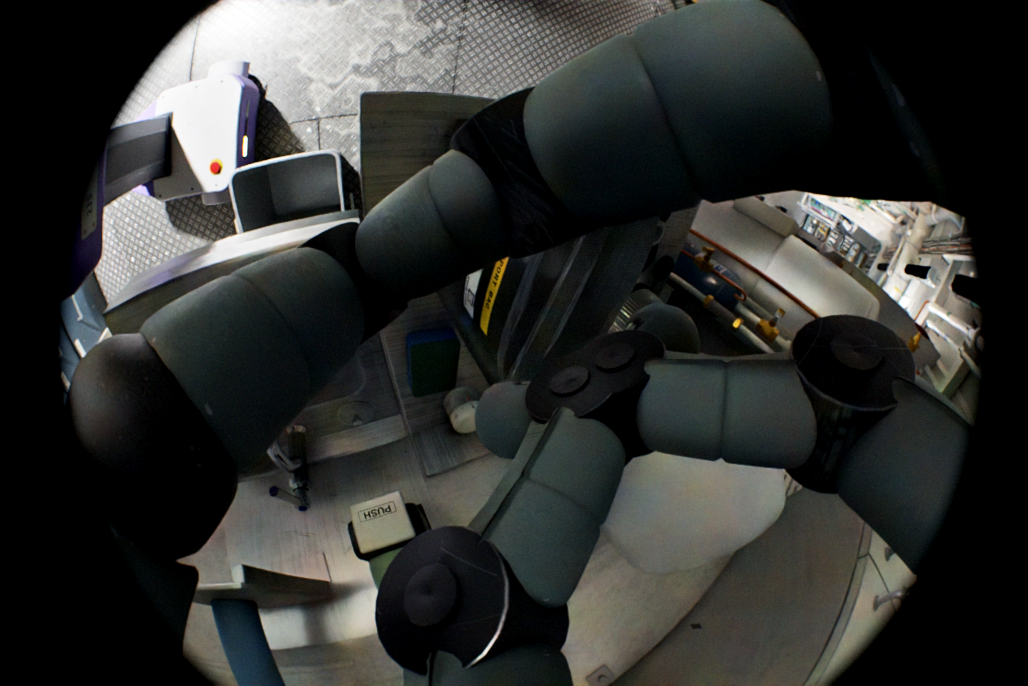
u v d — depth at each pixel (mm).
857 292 420
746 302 629
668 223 446
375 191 206
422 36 562
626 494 148
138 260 390
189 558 164
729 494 117
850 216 2509
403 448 455
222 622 80
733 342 922
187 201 458
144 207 324
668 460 136
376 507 277
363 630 219
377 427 460
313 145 651
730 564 323
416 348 311
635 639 252
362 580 275
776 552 242
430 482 421
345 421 420
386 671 181
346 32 434
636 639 252
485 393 51
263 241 221
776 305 594
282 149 595
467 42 639
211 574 172
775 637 102
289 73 434
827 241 4351
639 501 142
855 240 3613
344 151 727
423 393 368
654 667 187
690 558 116
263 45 305
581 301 127
